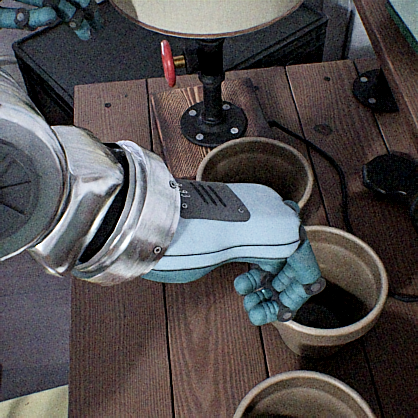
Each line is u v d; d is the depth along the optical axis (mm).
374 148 798
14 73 1915
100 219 261
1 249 242
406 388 610
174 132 776
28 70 1437
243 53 1410
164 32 566
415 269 690
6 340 1473
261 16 562
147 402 608
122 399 611
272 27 1463
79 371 629
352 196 753
